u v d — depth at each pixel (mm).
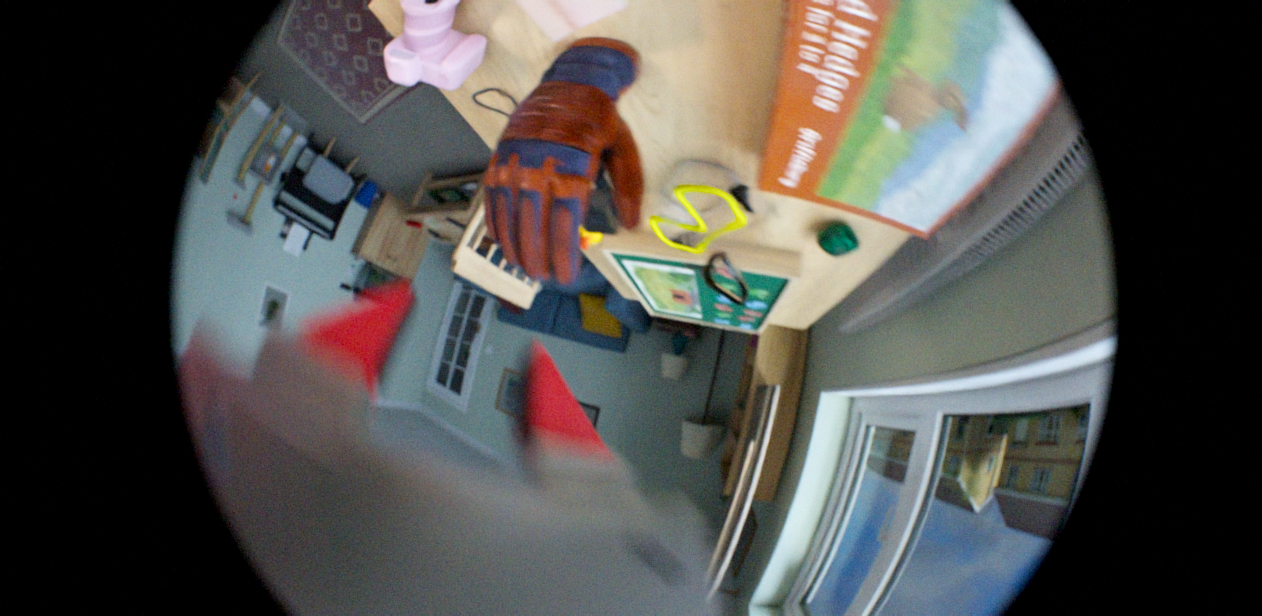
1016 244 189
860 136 172
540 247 214
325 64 523
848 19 88
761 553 1121
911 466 552
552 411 73
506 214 204
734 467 1403
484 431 2956
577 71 185
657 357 2786
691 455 2167
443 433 2856
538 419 68
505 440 2870
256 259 926
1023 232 168
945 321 406
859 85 130
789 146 217
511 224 210
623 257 611
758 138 279
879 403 861
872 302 651
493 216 221
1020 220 152
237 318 727
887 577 376
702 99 249
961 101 84
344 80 710
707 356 2684
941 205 185
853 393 906
